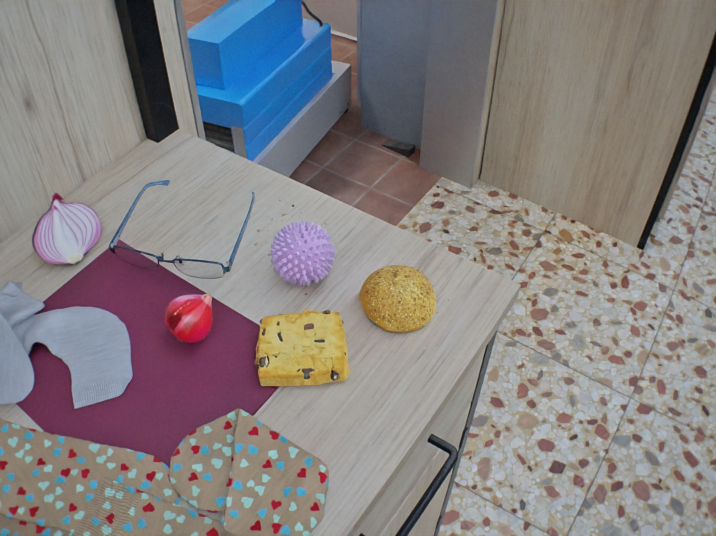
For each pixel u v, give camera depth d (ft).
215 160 2.586
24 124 2.143
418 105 7.125
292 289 2.100
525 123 6.314
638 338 5.580
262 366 1.810
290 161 6.981
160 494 1.574
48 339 1.877
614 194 6.178
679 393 5.153
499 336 5.628
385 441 1.716
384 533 2.208
